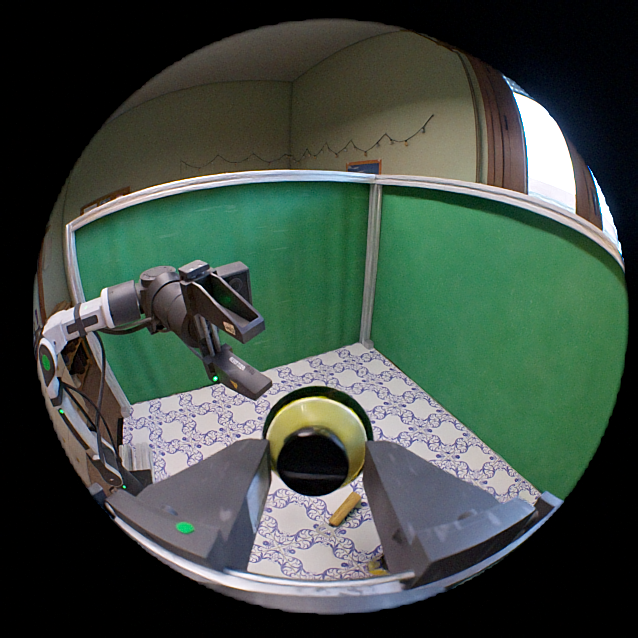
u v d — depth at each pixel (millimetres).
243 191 578
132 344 583
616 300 189
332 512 437
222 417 663
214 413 673
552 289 359
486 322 534
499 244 455
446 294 631
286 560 317
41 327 680
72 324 200
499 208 426
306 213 695
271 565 299
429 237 634
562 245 312
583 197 409
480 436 583
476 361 579
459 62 524
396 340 871
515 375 472
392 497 65
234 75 1473
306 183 652
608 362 219
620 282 162
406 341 821
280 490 482
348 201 739
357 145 1476
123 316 262
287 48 1061
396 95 1022
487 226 470
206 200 543
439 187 519
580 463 227
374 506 80
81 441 212
